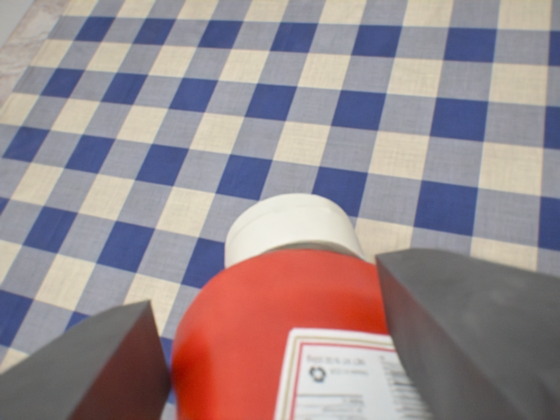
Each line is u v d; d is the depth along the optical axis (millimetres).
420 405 105
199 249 339
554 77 340
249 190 354
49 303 346
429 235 305
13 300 355
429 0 404
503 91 344
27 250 374
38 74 478
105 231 366
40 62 487
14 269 368
